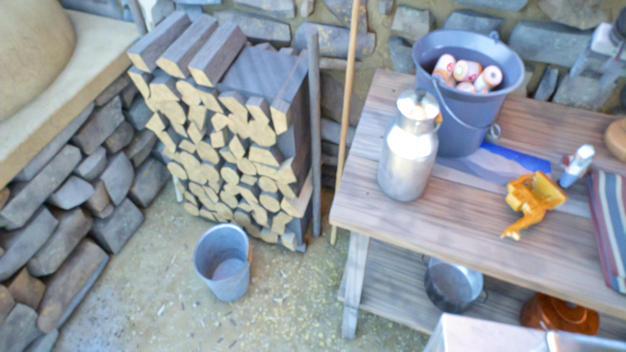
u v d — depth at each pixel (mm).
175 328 1628
